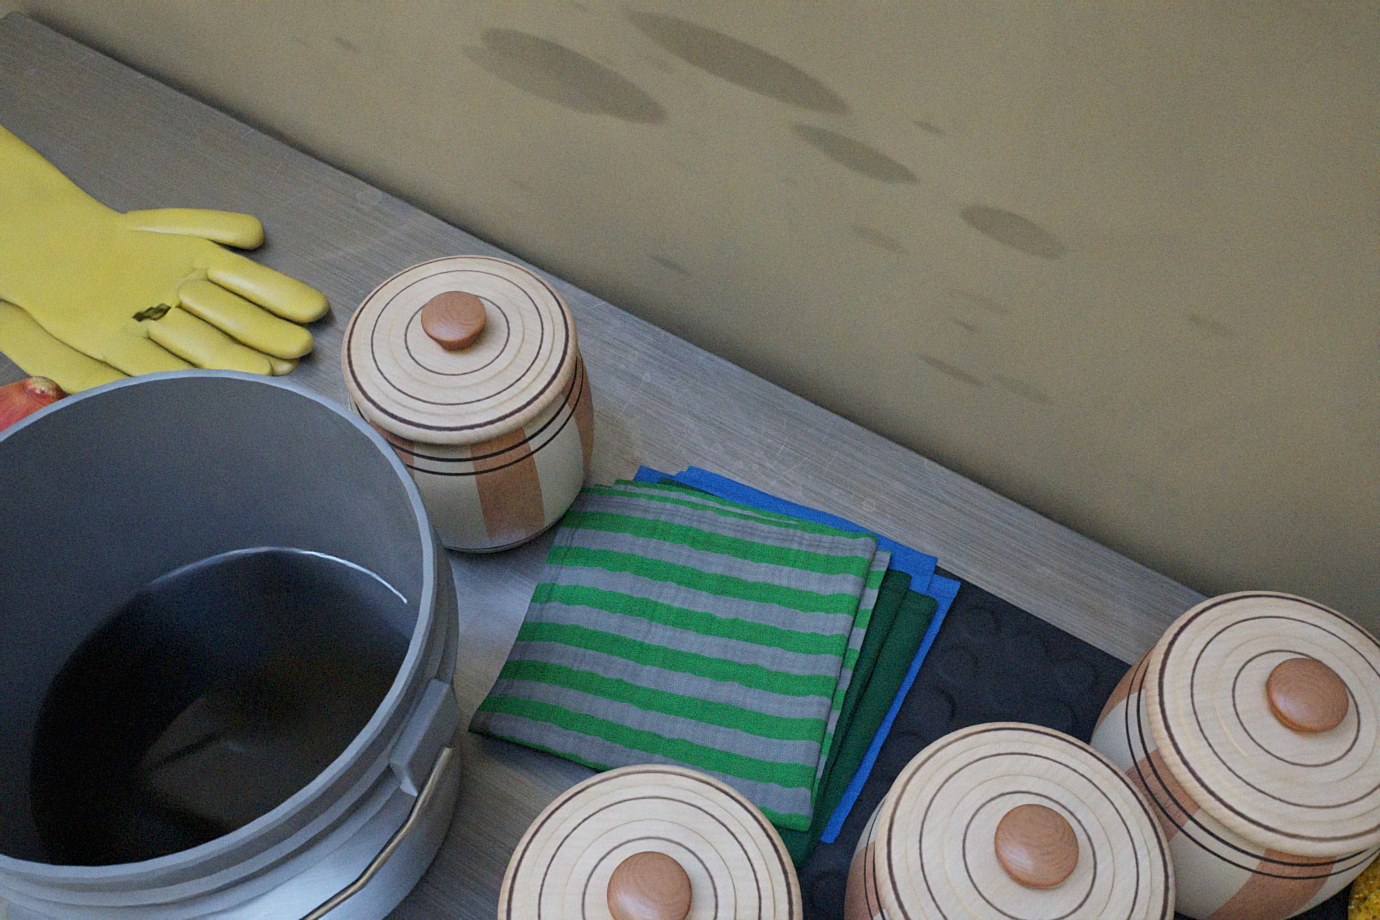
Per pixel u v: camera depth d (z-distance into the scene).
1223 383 0.559
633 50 0.605
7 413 0.609
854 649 0.610
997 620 0.636
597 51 0.618
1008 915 0.452
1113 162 0.509
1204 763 0.484
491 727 0.589
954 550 0.661
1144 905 0.455
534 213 0.741
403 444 0.582
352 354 0.587
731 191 0.639
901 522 0.669
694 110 0.612
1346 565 0.598
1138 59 0.471
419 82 0.710
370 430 0.490
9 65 0.844
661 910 0.437
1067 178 0.526
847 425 0.701
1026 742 0.487
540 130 0.684
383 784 0.456
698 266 0.696
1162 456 0.611
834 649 0.605
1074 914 0.452
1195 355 0.557
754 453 0.691
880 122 0.557
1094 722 0.608
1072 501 0.670
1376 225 0.468
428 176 0.772
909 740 0.603
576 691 0.602
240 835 0.408
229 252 0.744
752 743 0.587
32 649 0.543
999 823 0.456
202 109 0.824
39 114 0.820
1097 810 0.473
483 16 0.644
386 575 0.581
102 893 0.419
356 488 0.539
